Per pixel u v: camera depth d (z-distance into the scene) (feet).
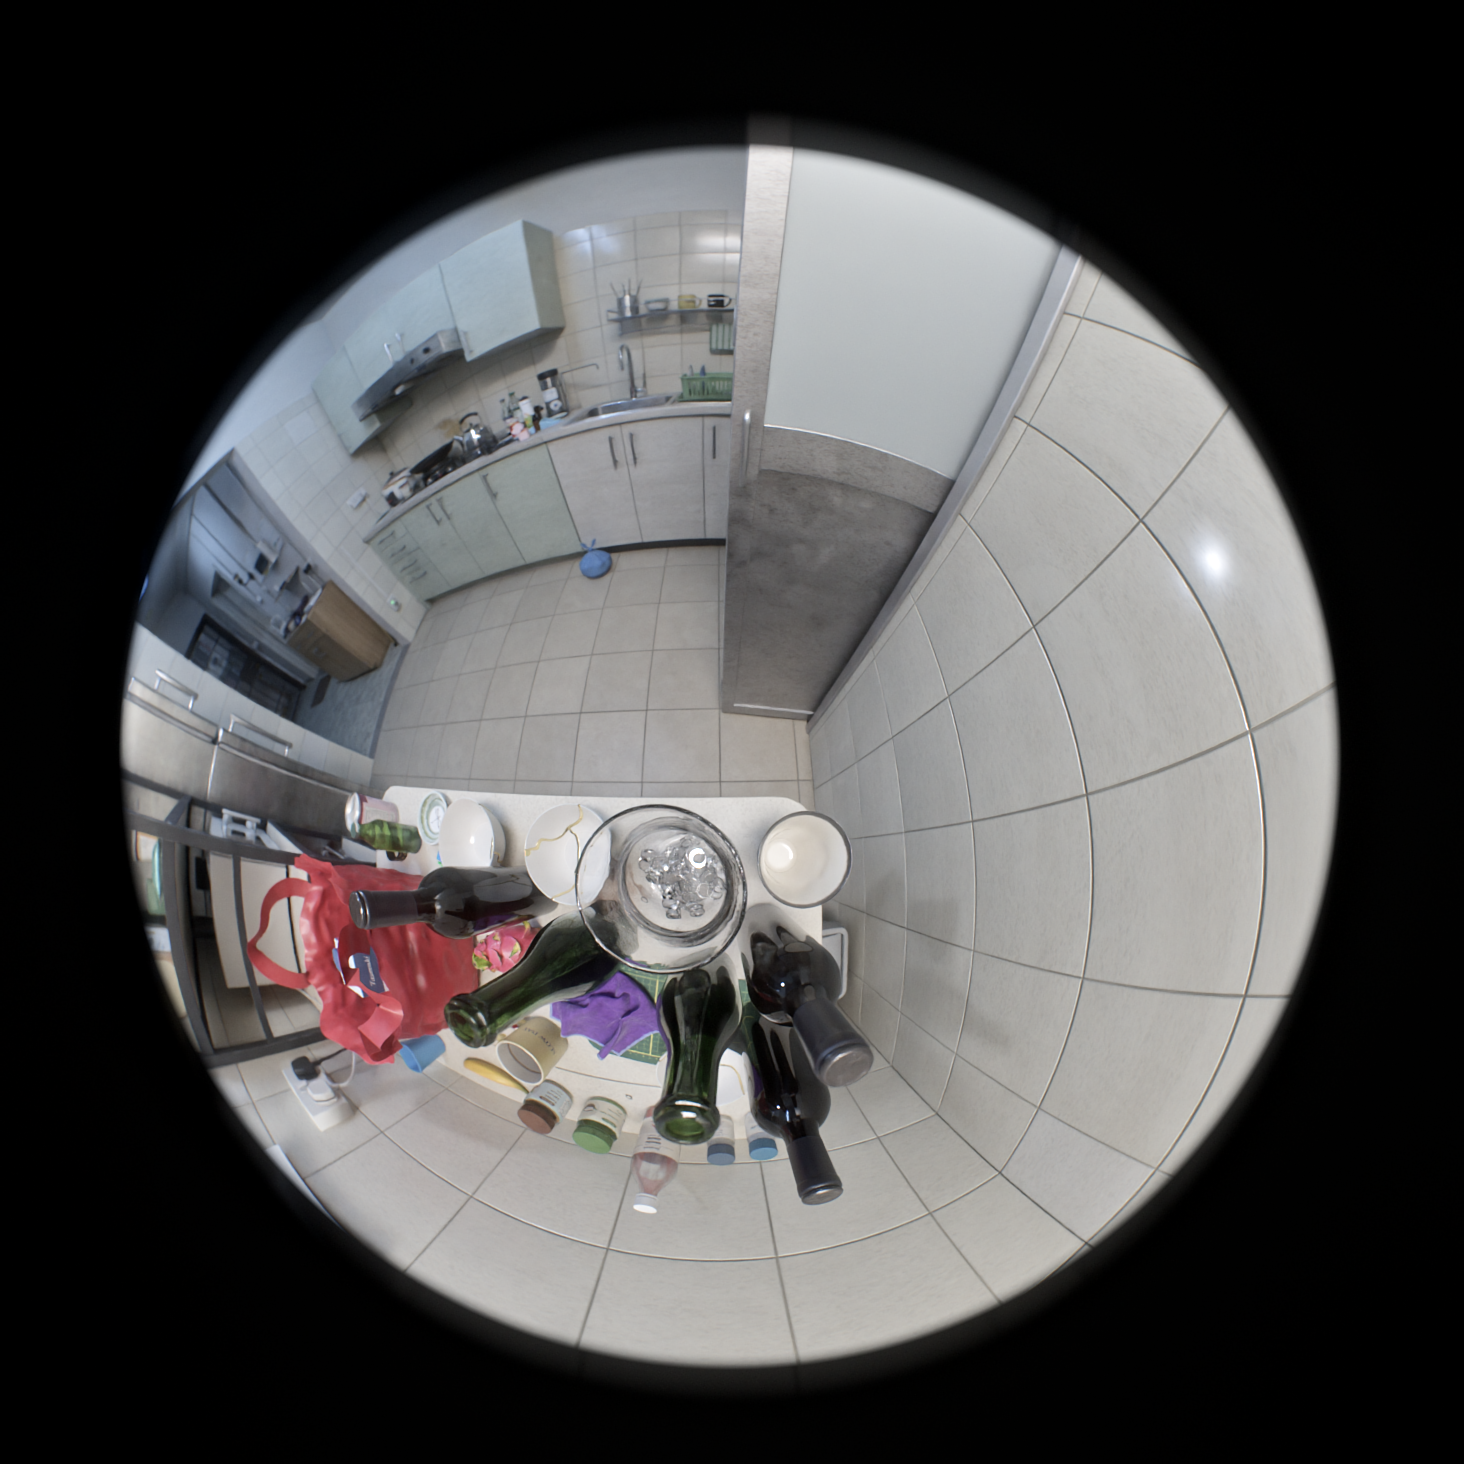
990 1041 0.650
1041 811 0.767
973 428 0.560
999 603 0.898
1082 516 0.331
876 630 2.036
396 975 0.510
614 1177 0.422
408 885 0.874
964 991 0.960
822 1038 0.348
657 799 1.376
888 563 1.594
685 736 4.030
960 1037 0.845
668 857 1.201
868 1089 1.104
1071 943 0.483
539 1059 0.723
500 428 2.526
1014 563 0.744
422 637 4.538
